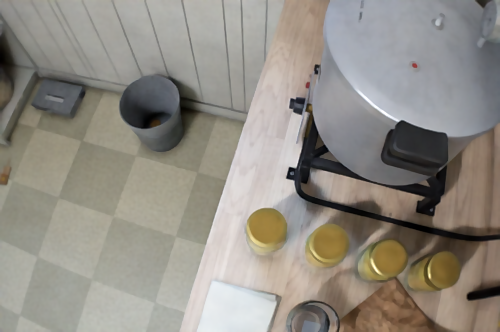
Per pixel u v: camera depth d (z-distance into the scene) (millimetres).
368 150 674
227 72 1620
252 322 788
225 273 831
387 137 575
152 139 1754
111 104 2017
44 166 1901
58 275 1711
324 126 756
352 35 578
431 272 700
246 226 739
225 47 1465
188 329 789
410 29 556
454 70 538
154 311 1662
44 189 1858
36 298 1668
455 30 557
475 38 559
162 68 1720
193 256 1748
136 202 1835
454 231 852
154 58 1659
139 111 1874
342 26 588
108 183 1868
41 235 1777
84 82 2023
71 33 1617
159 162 1902
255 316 792
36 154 1925
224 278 827
